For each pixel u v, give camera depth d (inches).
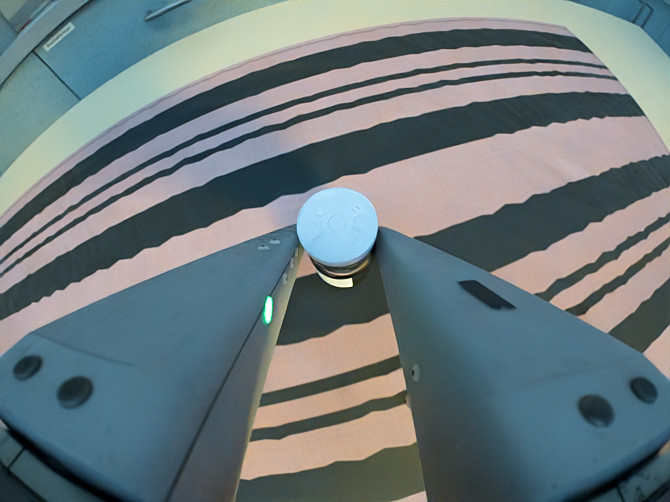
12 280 6.50
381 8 8.31
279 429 4.77
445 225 5.62
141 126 7.45
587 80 6.75
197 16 10.79
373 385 4.89
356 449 4.55
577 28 8.03
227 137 6.79
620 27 8.63
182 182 6.53
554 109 6.35
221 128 6.92
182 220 6.20
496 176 5.84
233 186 6.32
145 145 7.14
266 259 2.55
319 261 3.70
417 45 7.38
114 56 10.50
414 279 2.28
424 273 2.29
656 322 4.32
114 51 10.22
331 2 8.70
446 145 6.17
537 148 5.99
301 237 3.68
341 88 6.94
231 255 2.60
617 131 6.03
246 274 2.12
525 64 6.98
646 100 6.51
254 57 7.79
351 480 4.36
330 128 6.55
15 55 5.85
